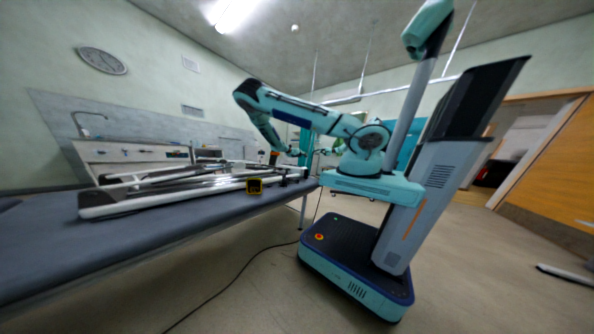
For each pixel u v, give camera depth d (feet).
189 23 5.410
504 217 5.418
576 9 3.989
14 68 3.720
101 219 1.091
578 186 3.737
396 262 1.597
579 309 2.008
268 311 1.699
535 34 4.625
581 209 3.521
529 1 3.881
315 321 1.633
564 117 4.747
